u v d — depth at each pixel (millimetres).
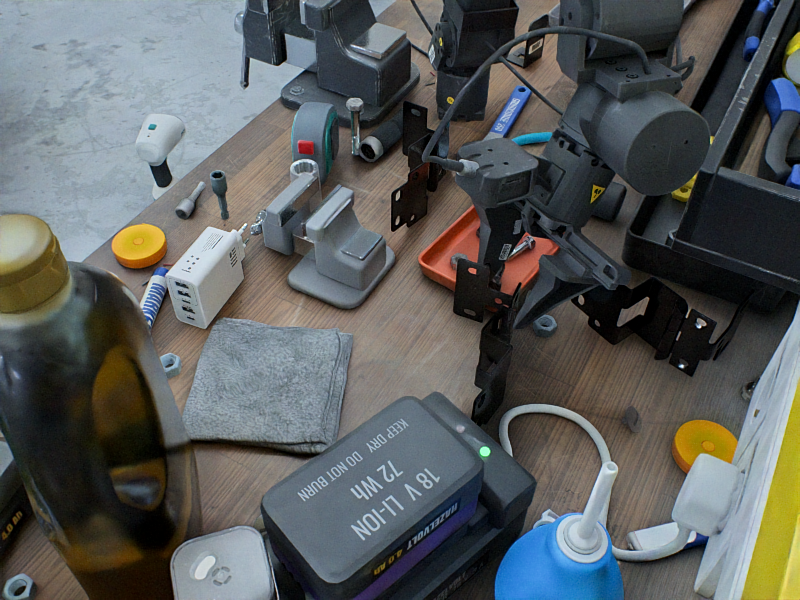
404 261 768
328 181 850
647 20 527
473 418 598
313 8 860
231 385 648
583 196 595
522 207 633
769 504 291
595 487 404
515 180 559
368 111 917
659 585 551
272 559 512
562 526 450
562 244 615
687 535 489
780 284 594
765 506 297
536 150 894
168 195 830
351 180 852
